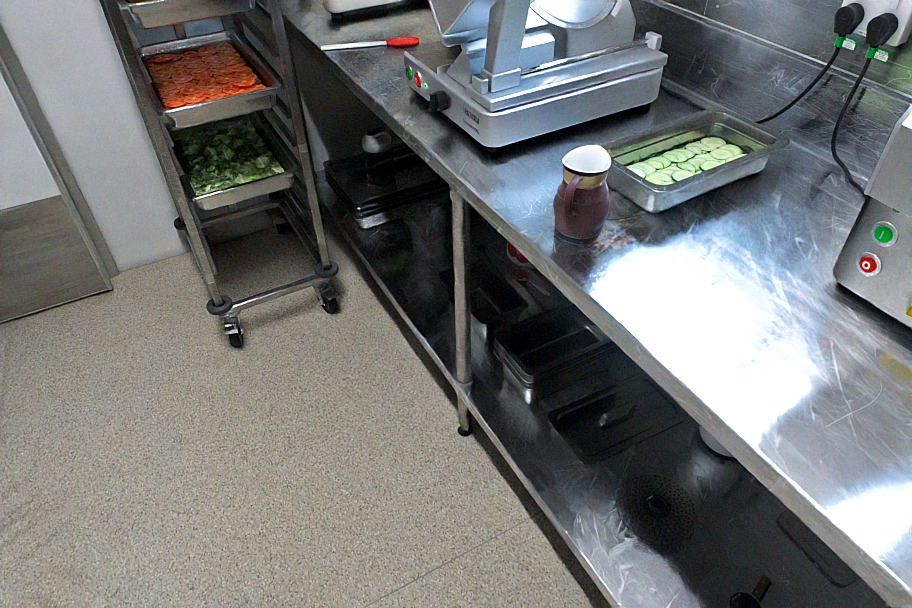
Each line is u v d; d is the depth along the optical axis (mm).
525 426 1608
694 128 1228
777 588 1270
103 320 2258
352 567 1574
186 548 1619
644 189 1066
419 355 2102
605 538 1383
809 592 1289
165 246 2483
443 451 1821
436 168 1275
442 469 1777
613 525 1405
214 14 1571
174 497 1728
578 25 1302
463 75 1267
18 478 1782
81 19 1929
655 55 1324
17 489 1756
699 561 1341
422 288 2013
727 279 963
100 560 1600
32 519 1688
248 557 1598
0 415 1949
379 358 2095
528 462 1530
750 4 1272
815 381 811
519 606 1496
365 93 1494
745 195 1132
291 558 1594
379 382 2018
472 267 1949
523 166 1221
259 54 1888
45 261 2190
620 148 1152
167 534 1648
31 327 2238
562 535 1416
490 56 1168
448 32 1181
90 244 2231
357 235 2231
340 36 1760
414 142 1331
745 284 953
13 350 2156
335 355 2109
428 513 1678
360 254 2160
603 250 1021
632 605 1277
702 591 1269
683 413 1621
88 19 1938
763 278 963
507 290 1860
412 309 1941
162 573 1572
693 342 866
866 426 758
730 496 1452
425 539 1624
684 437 1574
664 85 1481
